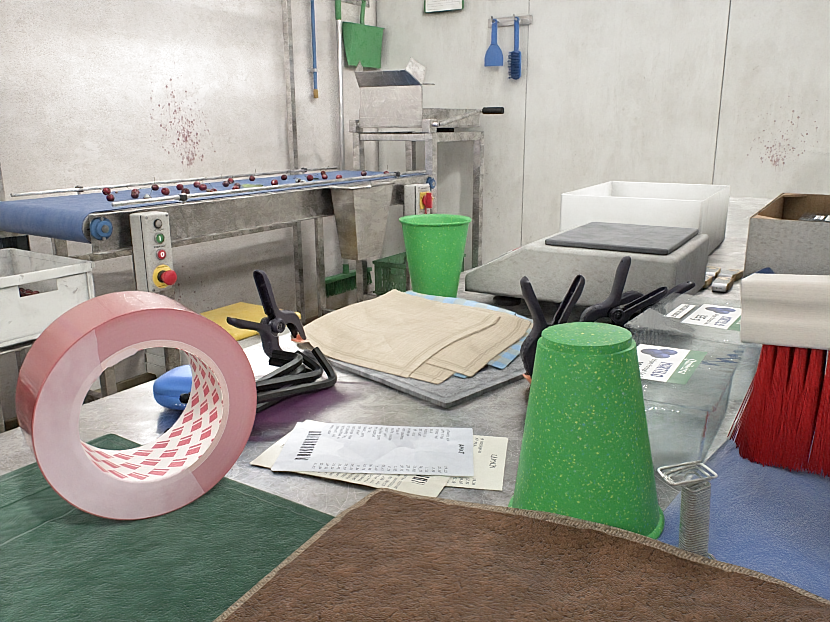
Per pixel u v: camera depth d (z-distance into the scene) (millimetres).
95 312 375
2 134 2296
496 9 3434
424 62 3710
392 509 398
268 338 618
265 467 457
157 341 375
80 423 525
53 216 1845
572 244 793
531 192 3538
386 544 361
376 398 570
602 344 352
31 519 393
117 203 1824
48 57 2386
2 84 2276
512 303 855
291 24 3177
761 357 437
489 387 582
